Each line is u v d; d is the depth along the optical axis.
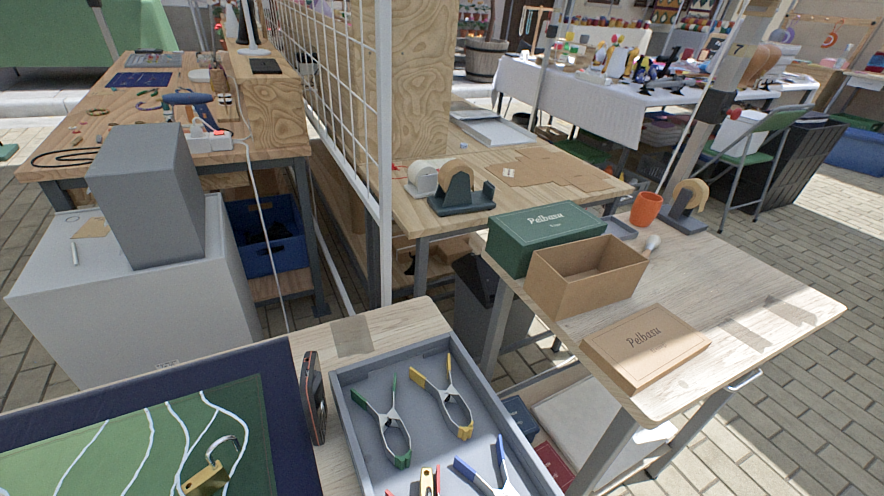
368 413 0.504
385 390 0.534
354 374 0.529
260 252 1.645
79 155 0.998
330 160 2.528
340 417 0.476
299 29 1.509
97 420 0.483
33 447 0.450
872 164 3.666
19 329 1.426
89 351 0.836
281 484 0.439
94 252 0.841
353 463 0.451
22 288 0.736
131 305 0.820
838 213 2.895
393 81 1.009
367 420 0.496
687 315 0.665
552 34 2.640
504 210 0.932
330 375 0.508
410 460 0.458
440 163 1.146
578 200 1.024
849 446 1.299
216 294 0.898
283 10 1.767
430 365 0.575
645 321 0.612
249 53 1.272
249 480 0.439
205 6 4.792
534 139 1.380
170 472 0.440
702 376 0.556
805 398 1.449
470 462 0.462
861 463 1.251
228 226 1.094
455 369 0.573
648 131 3.917
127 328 0.846
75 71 4.104
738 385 0.631
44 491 0.415
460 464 0.442
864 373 1.578
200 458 0.455
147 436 0.471
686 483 1.155
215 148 1.081
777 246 2.406
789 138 2.449
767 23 0.856
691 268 0.787
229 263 0.912
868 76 3.936
